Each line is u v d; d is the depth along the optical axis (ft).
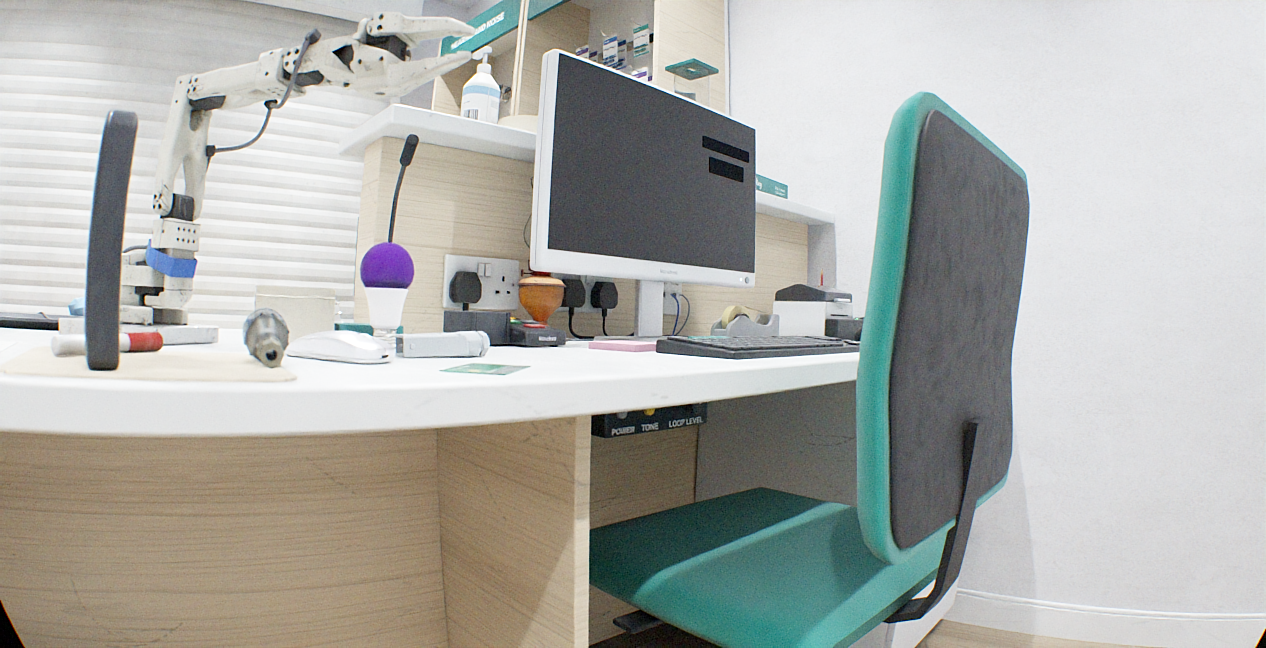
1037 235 4.379
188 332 1.737
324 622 2.064
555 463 1.926
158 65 7.052
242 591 1.836
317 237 9.177
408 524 2.372
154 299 1.640
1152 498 3.463
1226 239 3.116
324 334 1.666
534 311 3.424
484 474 2.221
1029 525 4.241
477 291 3.380
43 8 5.254
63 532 1.325
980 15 4.657
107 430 0.816
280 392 1.087
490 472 2.192
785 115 6.184
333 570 2.121
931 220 1.779
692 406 2.349
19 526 1.178
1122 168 3.808
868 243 5.519
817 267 5.895
